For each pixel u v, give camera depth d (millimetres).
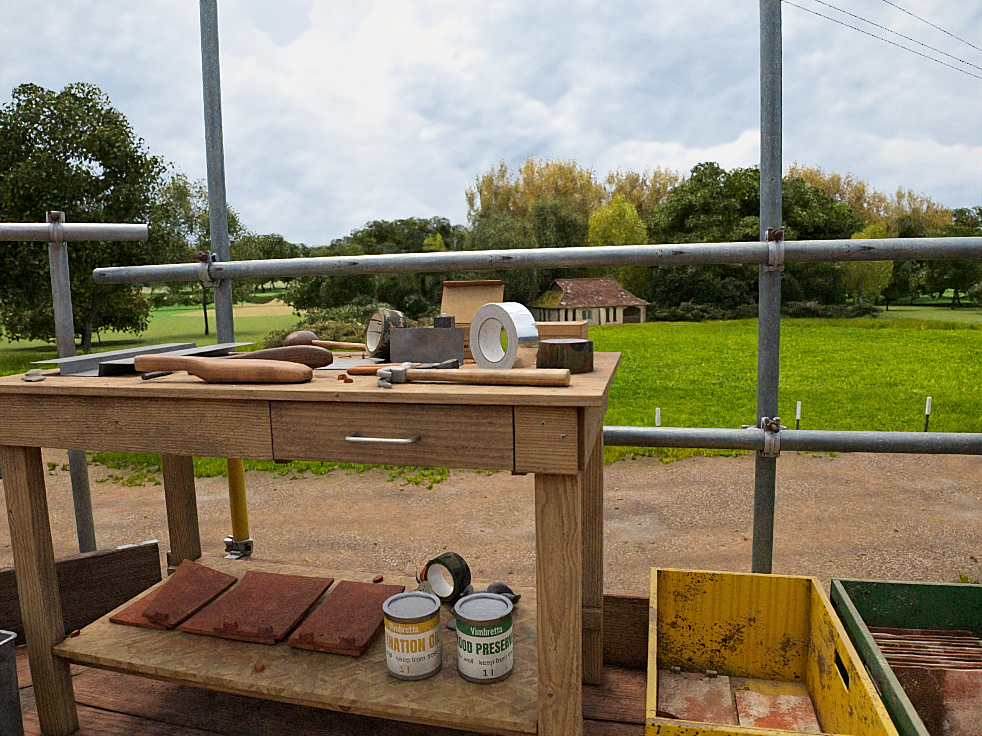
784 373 23551
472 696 1207
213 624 1456
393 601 1317
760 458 1580
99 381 1280
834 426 14986
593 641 1581
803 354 31142
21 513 1348
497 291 1621
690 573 1567
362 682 1257
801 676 1532
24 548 1358
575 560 1068
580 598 1101
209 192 1848
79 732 1425
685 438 1557
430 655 1267
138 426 1218
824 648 1363
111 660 1339
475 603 1301
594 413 1202
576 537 1063
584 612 1555
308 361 1264
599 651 1581
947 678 1282
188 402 1184
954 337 42583
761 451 1539
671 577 1580
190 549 1836
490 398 1031
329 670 1299
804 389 20438
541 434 1034
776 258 1455
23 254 36957
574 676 1092
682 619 1585
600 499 1536
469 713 1157
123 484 11987
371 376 1255
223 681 1273
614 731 1419
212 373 1199
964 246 1366
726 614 1558
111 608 1908
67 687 1418
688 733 1013
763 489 1583
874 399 18316
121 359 1406
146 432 1215
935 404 17223
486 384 1120
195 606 1542
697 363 27973
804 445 1495
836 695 1257
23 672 1657
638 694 1548
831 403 17817
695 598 1571
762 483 1582
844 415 16210
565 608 1081
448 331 1408
